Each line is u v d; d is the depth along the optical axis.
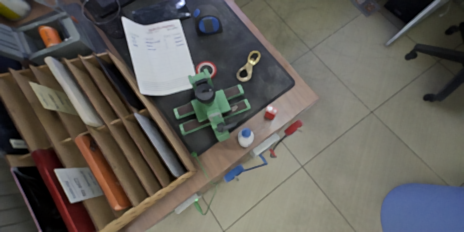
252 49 0.528
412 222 0.926
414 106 1.286
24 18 0.548
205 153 0.458
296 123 0.568
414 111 1.277
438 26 1.437
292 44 1.406
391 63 1.365
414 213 0.932
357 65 1.362
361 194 1.146
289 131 0.572
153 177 0.400
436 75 1.342
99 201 0.342
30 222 0.307
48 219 0.304
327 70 1.352
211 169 0.449
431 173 1.179
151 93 0.472
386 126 1.253
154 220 0.422
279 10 1.480
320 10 1.479
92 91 0.420
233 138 0.468
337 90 1.314
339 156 1.201
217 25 0.508
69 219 0.292
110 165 0.348
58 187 0.308
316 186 1.155
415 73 1.345
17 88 0.394
